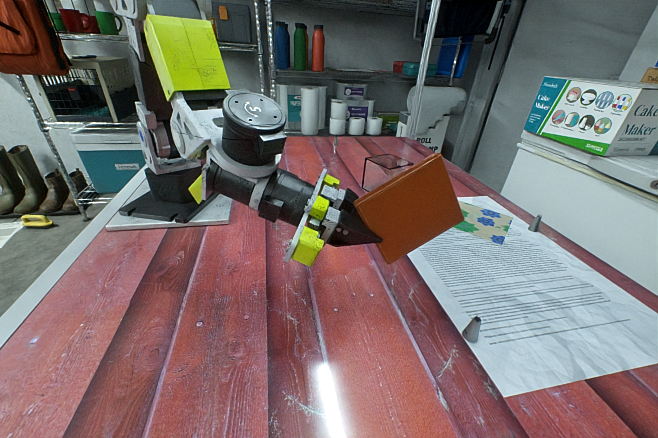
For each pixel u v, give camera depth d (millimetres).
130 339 314
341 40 2052
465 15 1537
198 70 324
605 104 703
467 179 777
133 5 293
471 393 285
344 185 695
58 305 346
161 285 384
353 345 323
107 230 478
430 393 283
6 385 266
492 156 2194
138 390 269
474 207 632
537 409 276
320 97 1950
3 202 1861
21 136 1922
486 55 2000
